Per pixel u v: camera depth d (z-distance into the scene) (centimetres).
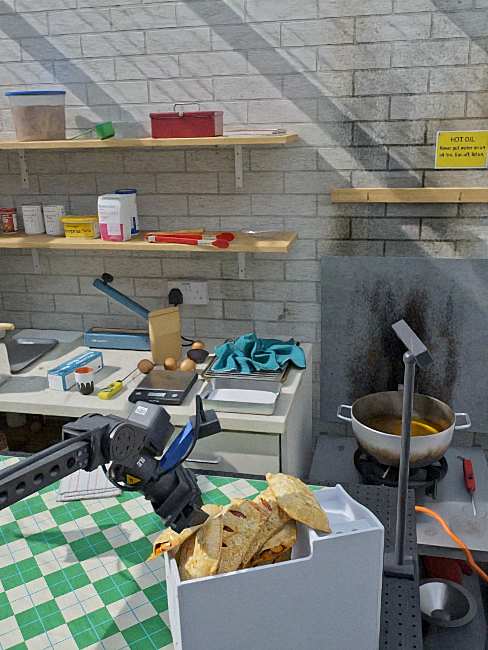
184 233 210.1
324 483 165.6
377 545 103.2
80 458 85.0
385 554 136.7
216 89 206.9
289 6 194.3
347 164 205.3
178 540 101.0
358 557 102.9
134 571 135.6
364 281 214.8
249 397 181.6
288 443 178.8
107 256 234.2
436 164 199.2
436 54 189.7
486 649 179.9
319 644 106.4
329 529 104.4
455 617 196.6
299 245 217.2
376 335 219.9
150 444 97.6
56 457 81.4
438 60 190.1
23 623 122.5
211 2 198.8
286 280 222.1
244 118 207.8
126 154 220.4
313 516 102.4
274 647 104.2
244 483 166.6
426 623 197.3
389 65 193.4
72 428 87.1
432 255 208.5
